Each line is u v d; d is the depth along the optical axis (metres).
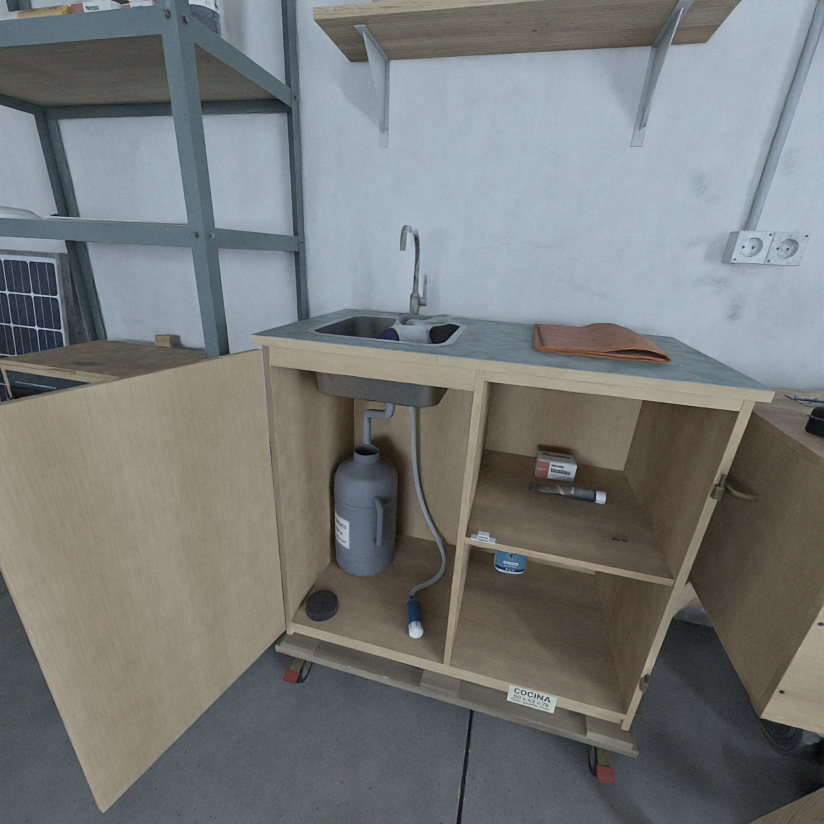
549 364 0.631
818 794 0.615
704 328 1.003
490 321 1.030
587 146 0.937
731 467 0.757
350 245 1.153
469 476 0.738
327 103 1.043
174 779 0.849
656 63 0.833
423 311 1.165
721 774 0.907
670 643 1.217
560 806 0.839
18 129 1.294
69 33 0.737
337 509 1.105
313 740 0.929
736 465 0.742
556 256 1.031
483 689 0.936
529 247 1.039
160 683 0.694
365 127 1.040
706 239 0.940
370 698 1.023
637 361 0.682
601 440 1.067
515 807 0.834
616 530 0.835
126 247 1.342
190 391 0.625
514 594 1.124
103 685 0.605
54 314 1.446
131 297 1.407
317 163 1.100
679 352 0.773
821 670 0.546
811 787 0.835
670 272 0.980
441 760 0.905
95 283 1.425
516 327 0.960
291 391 0.853
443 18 0.790
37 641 0.515
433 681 0.929
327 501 1.125
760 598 0.630
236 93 1.033
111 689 0.618
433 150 1.019
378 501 1.038
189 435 0.640
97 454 0.529
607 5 0.724
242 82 0.961
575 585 1.167
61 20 0.732
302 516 0.986
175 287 1.348
